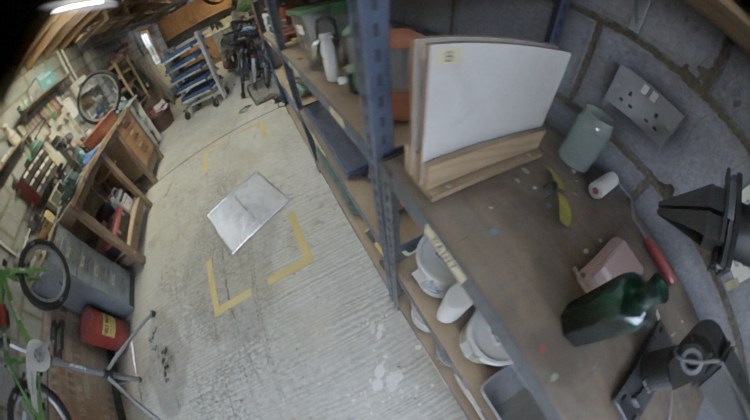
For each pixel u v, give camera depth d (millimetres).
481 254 325
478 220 348
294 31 827
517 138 349
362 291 1250
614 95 267
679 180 241
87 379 604
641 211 359
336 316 1196
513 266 317
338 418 990
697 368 126
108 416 646
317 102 1088
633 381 228
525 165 402
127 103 1274
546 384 251
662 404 210
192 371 1035
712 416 188
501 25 389
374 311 1207
